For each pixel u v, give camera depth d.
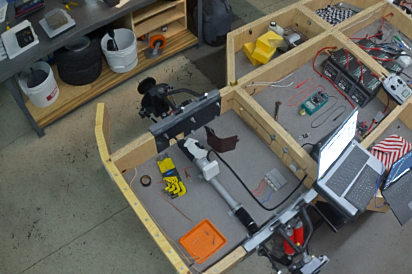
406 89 1.904
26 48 1.964
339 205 1.494
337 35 2.221
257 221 1.696
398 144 1.911
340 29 2.286
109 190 2.392
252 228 1.616
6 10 2.254
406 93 1.885
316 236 2.208
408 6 2.855
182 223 1.690
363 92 2.008
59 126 2.690
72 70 2.533
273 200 1.758
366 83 2.004
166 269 2.092
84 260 2.100
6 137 2.625
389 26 2.621
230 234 1.659
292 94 2.148
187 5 3.273
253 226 1.614
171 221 1.695
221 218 1.706
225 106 2.013
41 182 2.408
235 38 2.211
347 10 2.620
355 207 1.469
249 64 2.285
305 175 1.746
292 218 1.497
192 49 3.169
